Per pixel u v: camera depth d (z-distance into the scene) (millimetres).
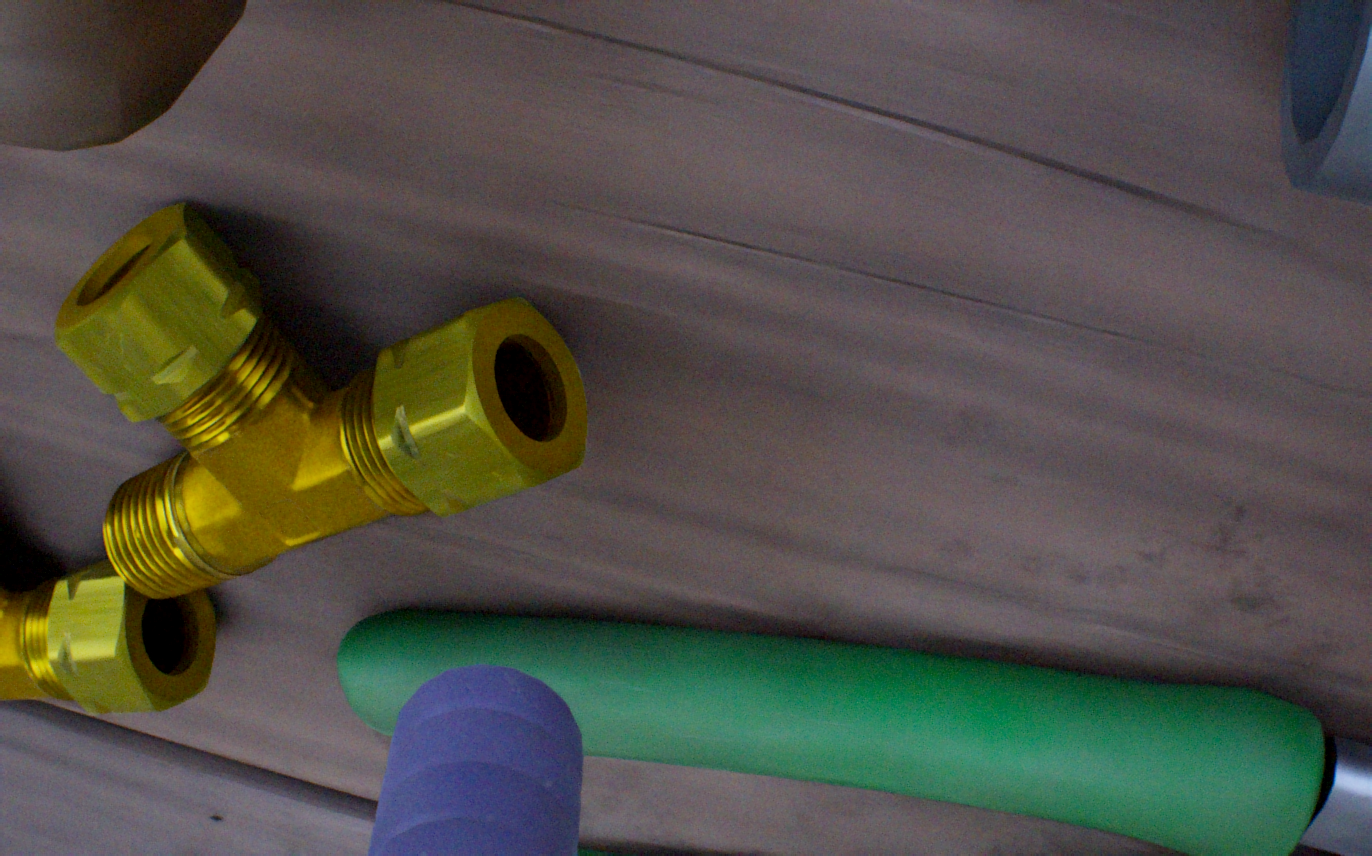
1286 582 164
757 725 174
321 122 152
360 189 156
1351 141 103
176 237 152
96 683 188
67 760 233
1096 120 136
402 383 153
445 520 183
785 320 156
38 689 195
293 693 210
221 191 160
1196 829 167
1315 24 120
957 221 145
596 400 167
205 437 159
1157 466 158
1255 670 173
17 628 193
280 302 168
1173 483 159
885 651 176
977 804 175
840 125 141
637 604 186
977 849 202
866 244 149
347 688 188
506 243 157
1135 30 130
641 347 162
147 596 188
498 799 113
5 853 257
